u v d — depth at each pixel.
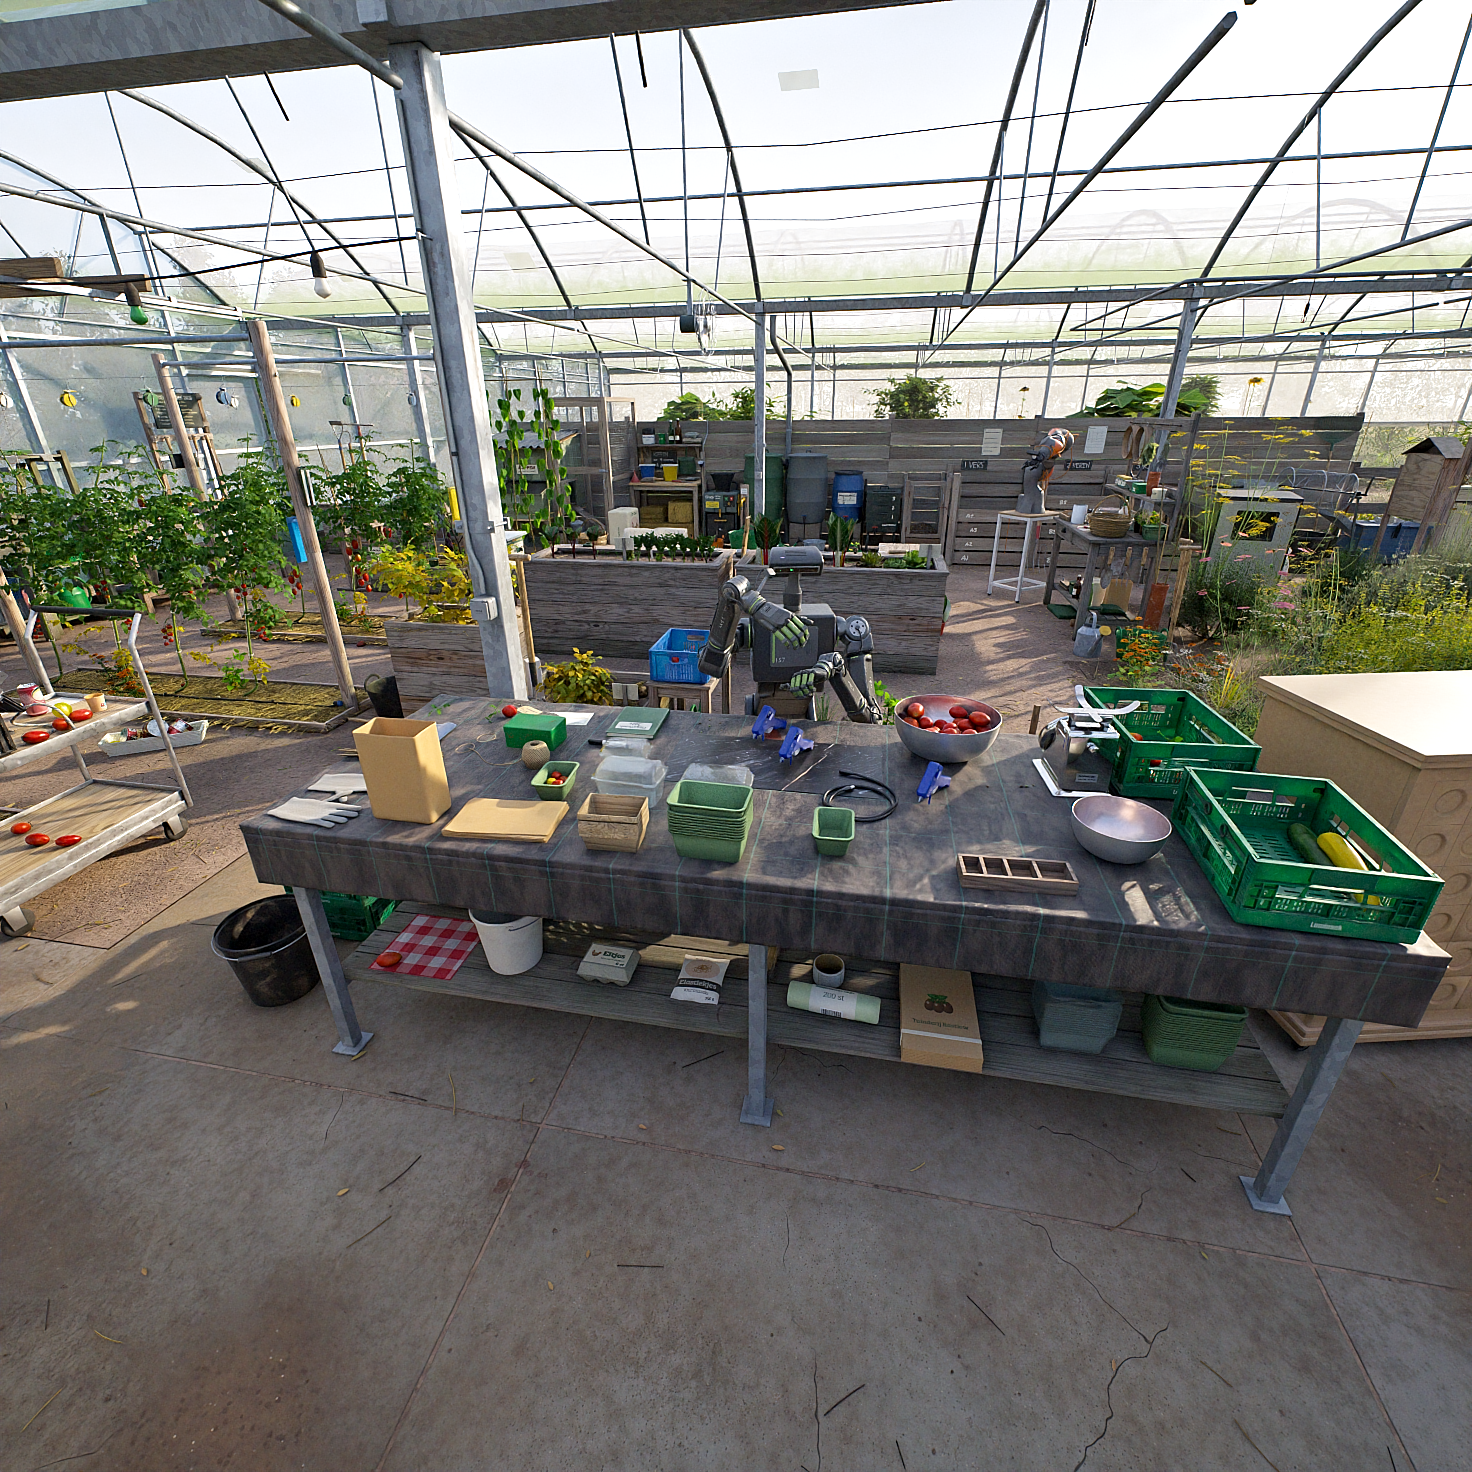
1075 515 6.026
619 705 4.044
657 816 1.797
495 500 2.377
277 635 5.872
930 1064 1.737
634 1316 1.478
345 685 4.329
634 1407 1.344
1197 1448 1.284
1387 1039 1.998
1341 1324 1.457
